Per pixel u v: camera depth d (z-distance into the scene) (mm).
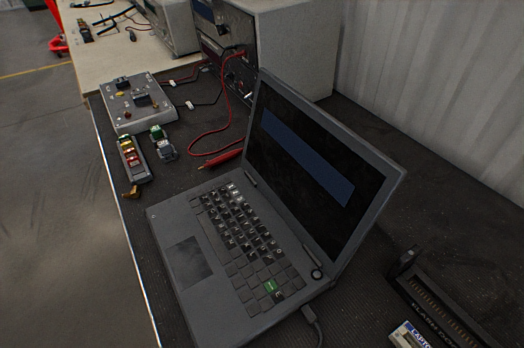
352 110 823
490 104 552
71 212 1744
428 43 595
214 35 837
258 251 487
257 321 410
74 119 2477
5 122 2487
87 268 1476
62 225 1677
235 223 530
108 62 1135
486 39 518
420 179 624
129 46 1245
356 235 386
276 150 509
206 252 492
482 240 513
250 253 485
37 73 3164
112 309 1323
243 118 818
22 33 4131
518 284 455
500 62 515
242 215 542
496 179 589
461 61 566
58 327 1277
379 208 347
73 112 2558
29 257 1535
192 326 408
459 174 630
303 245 485
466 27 539
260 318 412
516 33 479
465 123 617
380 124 771
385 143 715
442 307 422
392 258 497
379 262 493
